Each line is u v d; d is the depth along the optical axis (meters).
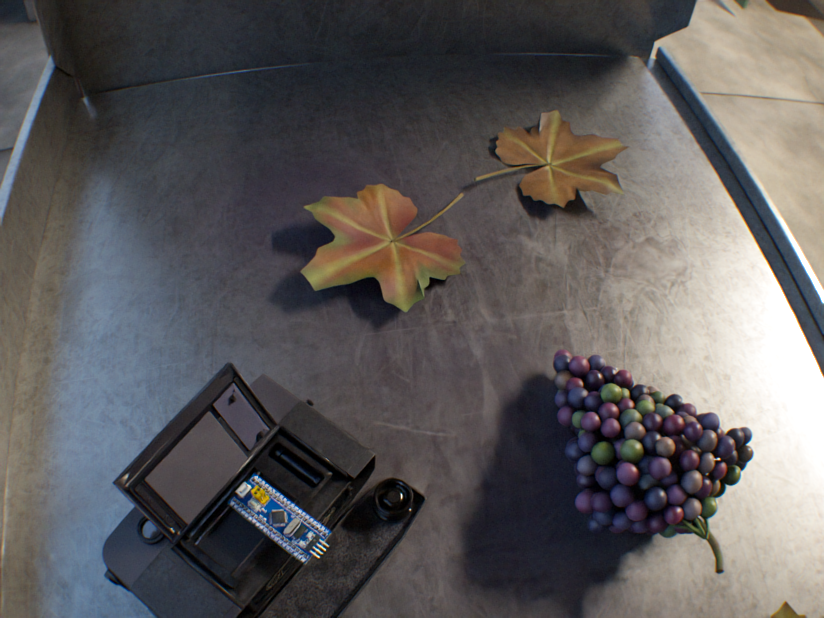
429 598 0.364
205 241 0.501
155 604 0.321
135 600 0.353
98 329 0.454
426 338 0.459
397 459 0.411
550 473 0.408
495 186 0.542
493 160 0.560
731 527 0.387
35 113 0.487
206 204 0.522
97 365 0.438
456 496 0.399
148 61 0.595
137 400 0.425
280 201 0.524
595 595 0.365
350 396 0.433
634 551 0.380
